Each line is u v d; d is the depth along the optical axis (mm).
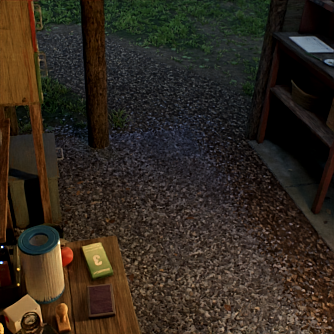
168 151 3458
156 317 2208
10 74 2027
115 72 4616
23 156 2618
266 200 3022
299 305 2320
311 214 2926
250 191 3094
